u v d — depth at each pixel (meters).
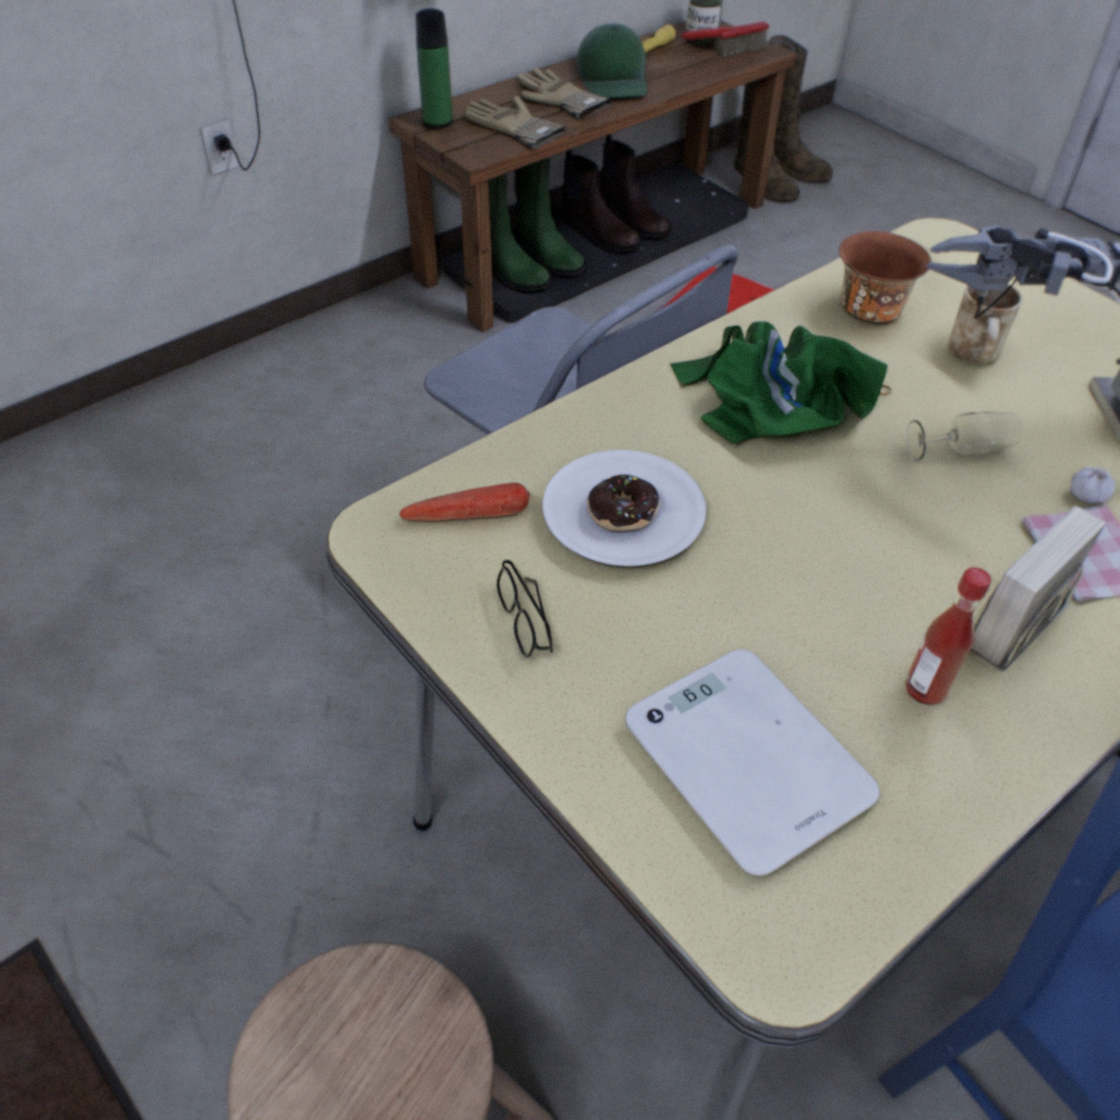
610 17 2.923
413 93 2.670
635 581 1.239
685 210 3.187
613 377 1.495
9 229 2.235
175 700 2.022
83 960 1.683
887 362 1.526
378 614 1.208
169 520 2.343
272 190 2.580
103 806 1.868
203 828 1.843
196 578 2.230
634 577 1.244
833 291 1.645
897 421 1.438
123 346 2.573
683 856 1.007
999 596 1.103
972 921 1.743
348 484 2.426
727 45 2.903
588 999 1.653
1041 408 1.460
